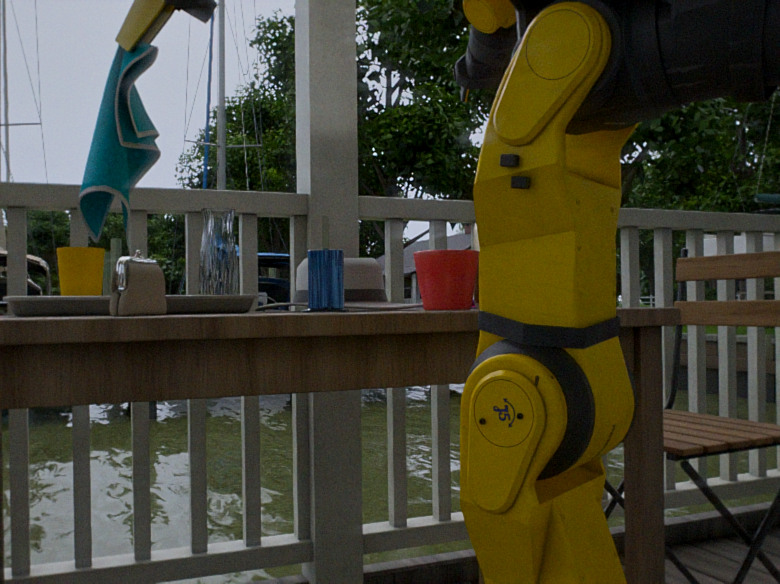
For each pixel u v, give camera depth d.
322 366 1.072
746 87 0.672
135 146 0.730
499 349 0.768
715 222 2.310
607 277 0.798
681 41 0.671
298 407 1.831
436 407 1.975
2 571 1.369
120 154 0.702
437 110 30.171
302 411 1.835
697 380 2.302
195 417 1.739
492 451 0.737
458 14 19.793
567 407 0.716
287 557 1.793
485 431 0.742
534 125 0.723
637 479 1.274
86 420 1.651
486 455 0.741
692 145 16.644
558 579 0.748
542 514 0.740
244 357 1.030
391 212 1.906
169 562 1.691
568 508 0.769
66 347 0.946
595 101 0.720
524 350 0.748
